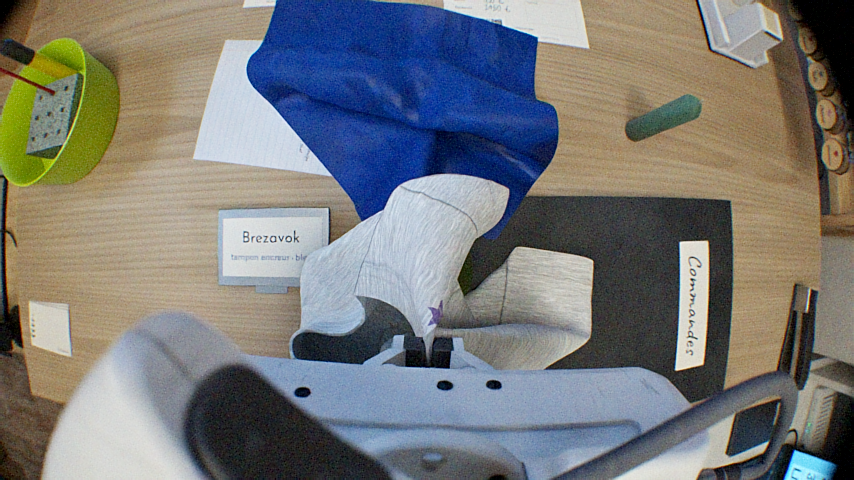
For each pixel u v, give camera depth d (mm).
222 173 366
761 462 106
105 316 374
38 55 254
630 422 127
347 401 140
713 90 365
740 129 369
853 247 491
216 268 372
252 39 357
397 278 252
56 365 377
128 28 351
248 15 355
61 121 305
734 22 314
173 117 361
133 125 360
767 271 382
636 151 370
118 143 361
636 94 366
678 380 365
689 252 356
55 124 305
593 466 73
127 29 351
